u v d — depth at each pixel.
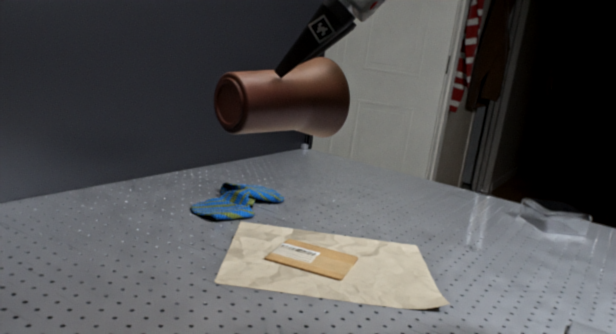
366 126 2.672
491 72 3.187
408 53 2.550
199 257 0.826
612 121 6.385
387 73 2.598
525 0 4.130
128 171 1.159
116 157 1.123
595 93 6.448
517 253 1.041
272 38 1.481
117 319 0.628
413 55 2.545
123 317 0.634
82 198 1.012
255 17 1.399
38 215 0.903
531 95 5.165
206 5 1.240
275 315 0.686
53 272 0.718
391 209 1.216
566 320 0.785
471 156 4.596
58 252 0.778
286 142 1.663
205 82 1.297
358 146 2.702
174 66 1.201
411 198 1.332
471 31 2.774
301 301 0.732
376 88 2.627
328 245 0.946
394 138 2.640
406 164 2.645
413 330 0.696
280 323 0.669
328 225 1.051
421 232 1.089
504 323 0.750
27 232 0.830
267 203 1.136
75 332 0.592
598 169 6.432
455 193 1.443
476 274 0.910
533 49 4.728
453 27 2.473
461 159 3.547
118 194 1.063
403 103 2.599
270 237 0.946
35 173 0.976
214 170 1.338
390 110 2.624
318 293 0.761
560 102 6.666
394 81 2.594
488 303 0.806
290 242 0.925
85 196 1.025
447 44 2.491
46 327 0.594
